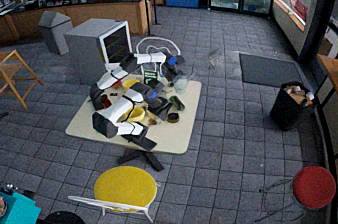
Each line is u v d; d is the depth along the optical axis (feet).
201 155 6.638
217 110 7.774
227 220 5.162
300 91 6.128
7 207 2.925
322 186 3.427
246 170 6.121
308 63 9.218
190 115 4.643
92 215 5.611
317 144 6.340
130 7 10.258
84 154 6.997
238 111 7.666
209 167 6.338
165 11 14.395
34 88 9.478
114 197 4.503
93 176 6.452
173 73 4.984
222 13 13.945
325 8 6.280
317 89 7.461
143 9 10.835
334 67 4.678
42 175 6.558
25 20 12.015
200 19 13.149
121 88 5.365
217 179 6.048
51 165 6.792
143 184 4.665
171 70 4.874
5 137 7.707
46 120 8.105
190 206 5.586
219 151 6.667
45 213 5.677
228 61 9.715
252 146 6.651
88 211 5.699
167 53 4.632
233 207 5.400
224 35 11.487
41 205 5.856
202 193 5.810
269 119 7.298
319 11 6.602
